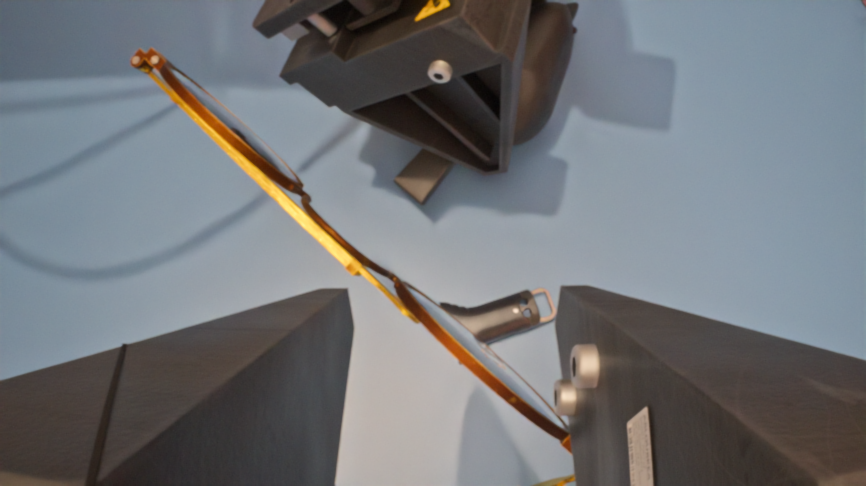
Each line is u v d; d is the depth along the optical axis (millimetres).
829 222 261
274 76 302
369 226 276
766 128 277
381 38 171
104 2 330
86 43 321
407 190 252
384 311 264
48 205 292
